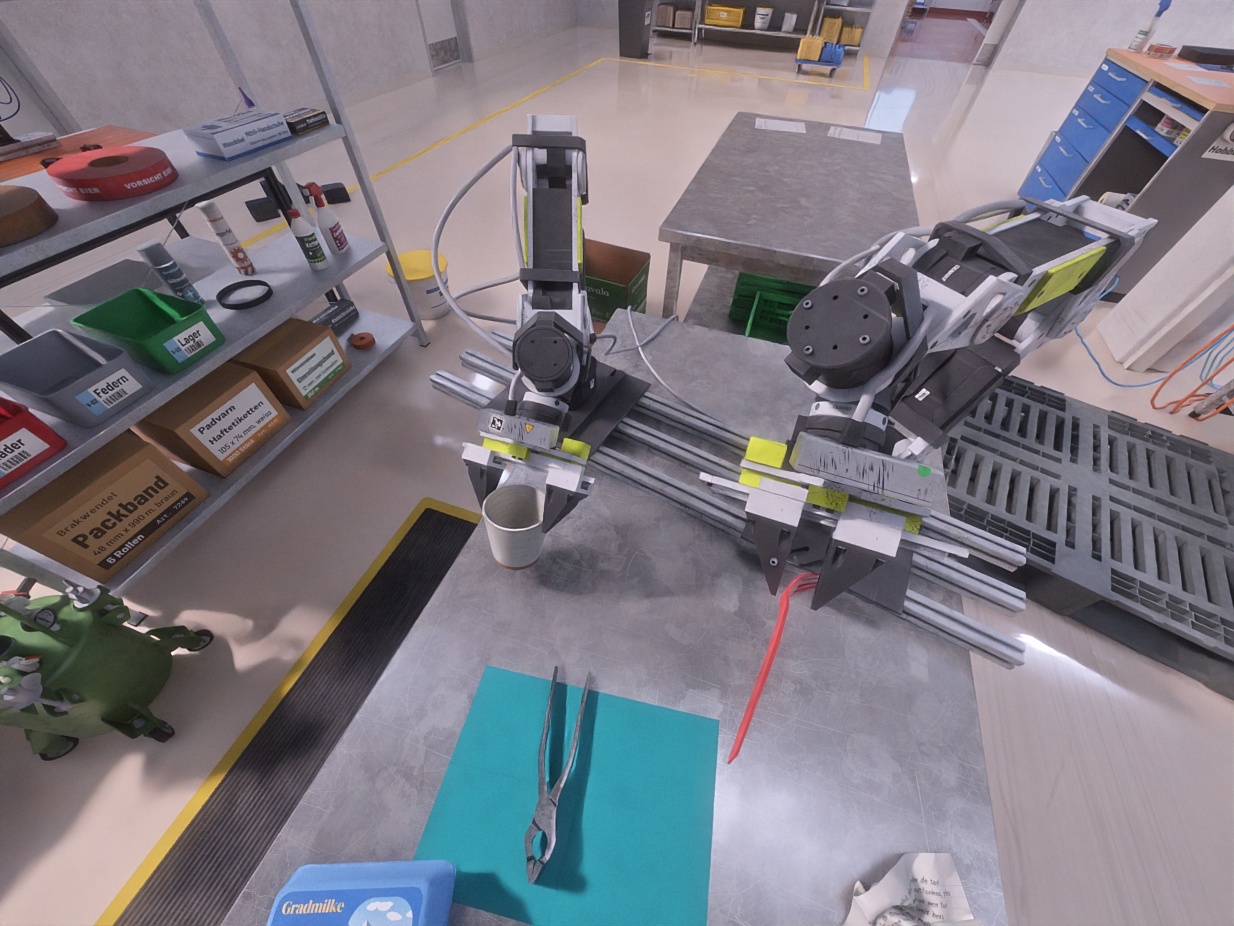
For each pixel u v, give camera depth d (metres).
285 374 1.640
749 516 0.374
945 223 0.345
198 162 1.288
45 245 0.987
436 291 2.285
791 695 0.565
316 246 1.644
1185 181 2.269
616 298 2.084
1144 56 2.799
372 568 1.495
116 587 1.291
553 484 0.539
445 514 1.630
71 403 1.111
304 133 1.474
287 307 1.538
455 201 0.567
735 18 7.651
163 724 1.167
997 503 1.555
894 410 0.538
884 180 1.573
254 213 3.001
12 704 0.893
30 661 0.920
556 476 0.540
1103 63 3.003
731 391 0.923
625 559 0.676
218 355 1.373
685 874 0.457
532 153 0.579
